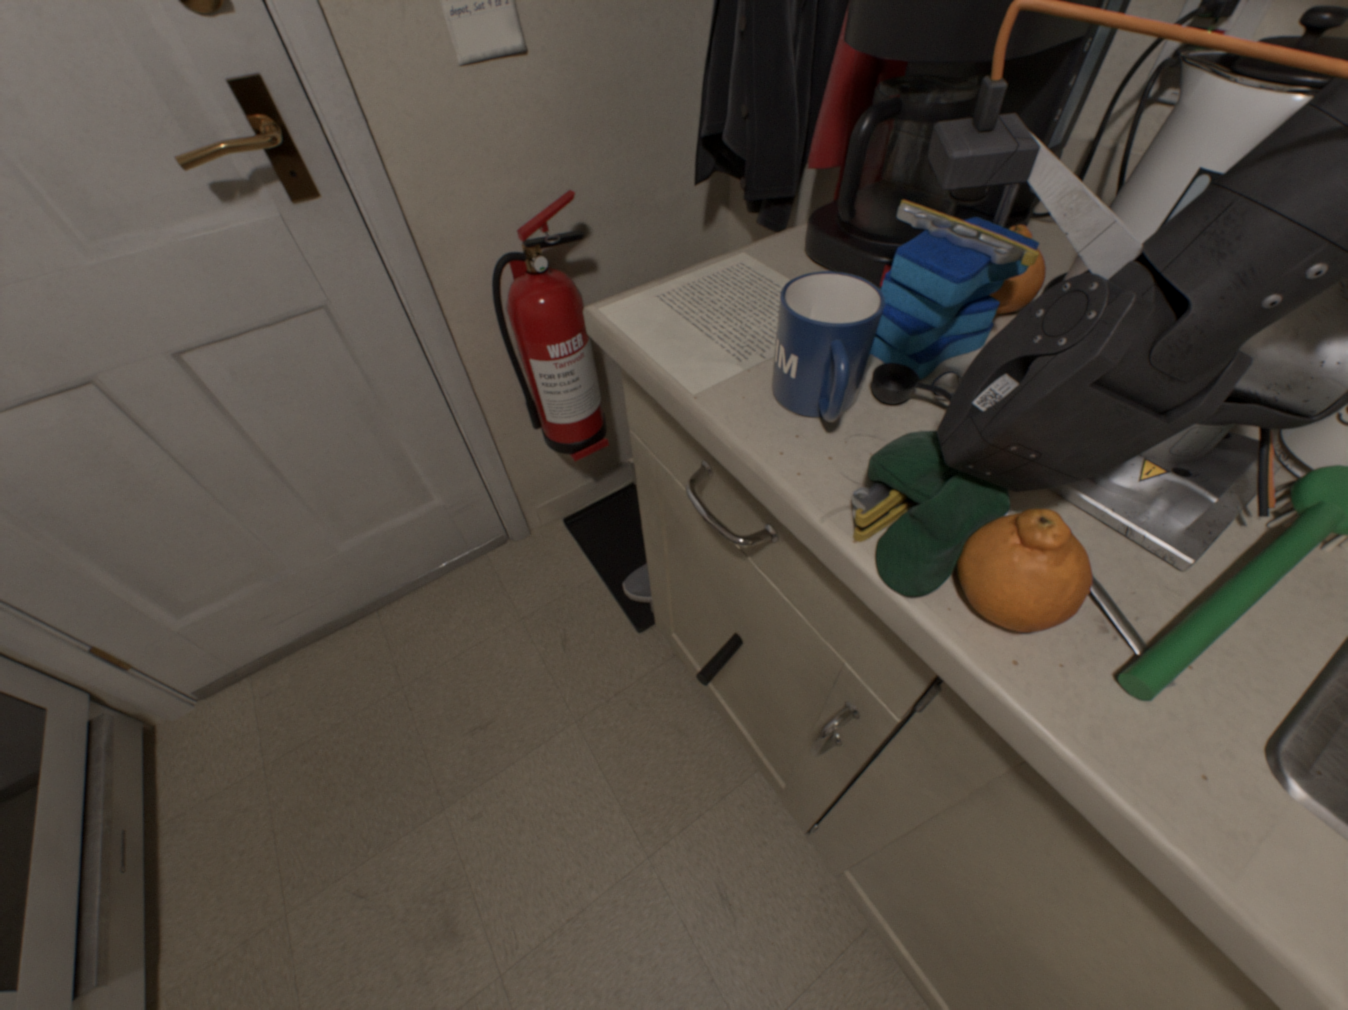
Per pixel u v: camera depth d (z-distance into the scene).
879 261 0.586
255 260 0.829
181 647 1.167
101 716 1.069
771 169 0.904
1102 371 0.262
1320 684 0.313
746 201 1.089
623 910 0.991
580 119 0.961
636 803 1.102
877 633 0.470
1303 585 0.357
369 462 1.151
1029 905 0.475
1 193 0.653
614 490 1.649
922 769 0.510
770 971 0.928
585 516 1.585
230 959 0.972
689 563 0.853
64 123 0.649
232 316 0.856
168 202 0.742
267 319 0.886
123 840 1.013
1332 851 0.265
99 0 0.610
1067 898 0.425
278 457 1.043
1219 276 0.233
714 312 0.599
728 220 1.278
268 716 1.251
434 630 1.373
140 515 0.964
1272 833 0.271
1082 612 0.352
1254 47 0.188
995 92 0.229
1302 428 0.404
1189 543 0.367
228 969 0.963
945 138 0.243
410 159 0.858
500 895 1.014
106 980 0.824
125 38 0.636
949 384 0.497
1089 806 0.300
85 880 0.892
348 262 0.899
